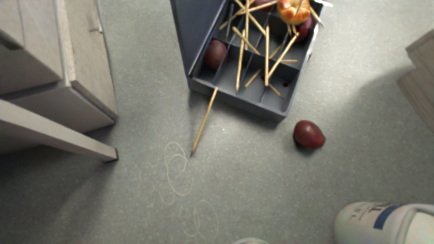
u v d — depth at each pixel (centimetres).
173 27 84.7
